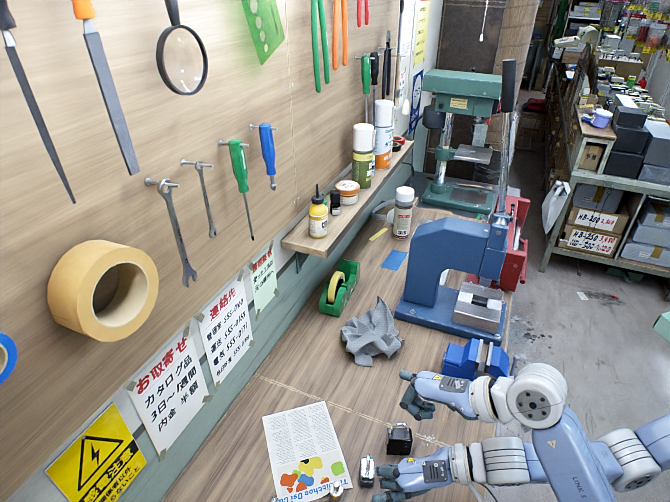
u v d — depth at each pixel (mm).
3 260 389
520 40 1871
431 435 878
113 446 613
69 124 420
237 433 880
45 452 478
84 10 365
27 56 365
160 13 492
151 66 499
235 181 723
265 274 953
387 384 989
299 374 1013
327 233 1013
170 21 470
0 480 430
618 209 2610
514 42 1883
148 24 480
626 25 3509
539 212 3472
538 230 3227
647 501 1532
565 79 3946
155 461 725
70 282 417
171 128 555
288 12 750
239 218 762
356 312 1199
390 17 1284
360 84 1176
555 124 3865
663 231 2395
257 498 768
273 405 939
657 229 2405
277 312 1067
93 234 479
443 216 1670
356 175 1188
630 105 2309
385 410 929
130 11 453
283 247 994
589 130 2254
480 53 2104
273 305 1035
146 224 554
